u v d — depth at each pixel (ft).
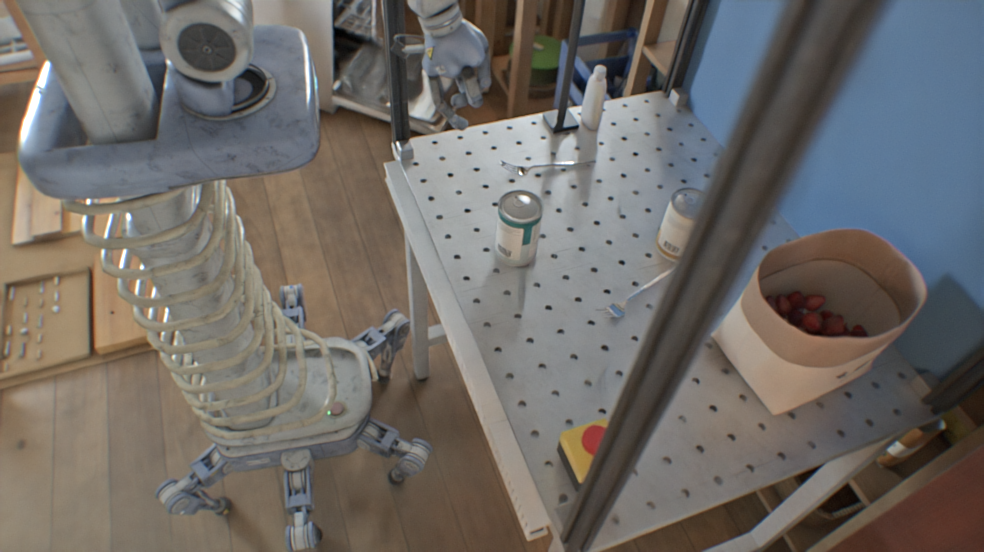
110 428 6.117
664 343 1.563
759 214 1.226
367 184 8.278
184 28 2.744
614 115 4.707
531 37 7.583
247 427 5.167
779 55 1.005
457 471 6.048
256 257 7.464
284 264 7.424
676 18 6.968
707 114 4.629
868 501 4.464
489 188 4.179
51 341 6.620
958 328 3.198
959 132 2.957
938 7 2.908
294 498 4.993
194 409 4.863
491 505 5.871
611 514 2.942
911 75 3.107
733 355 3.298
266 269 7.366
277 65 3.371
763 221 1.242
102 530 5.555
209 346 4.038
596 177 4.296
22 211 7.601
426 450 5.299
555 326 3.554
